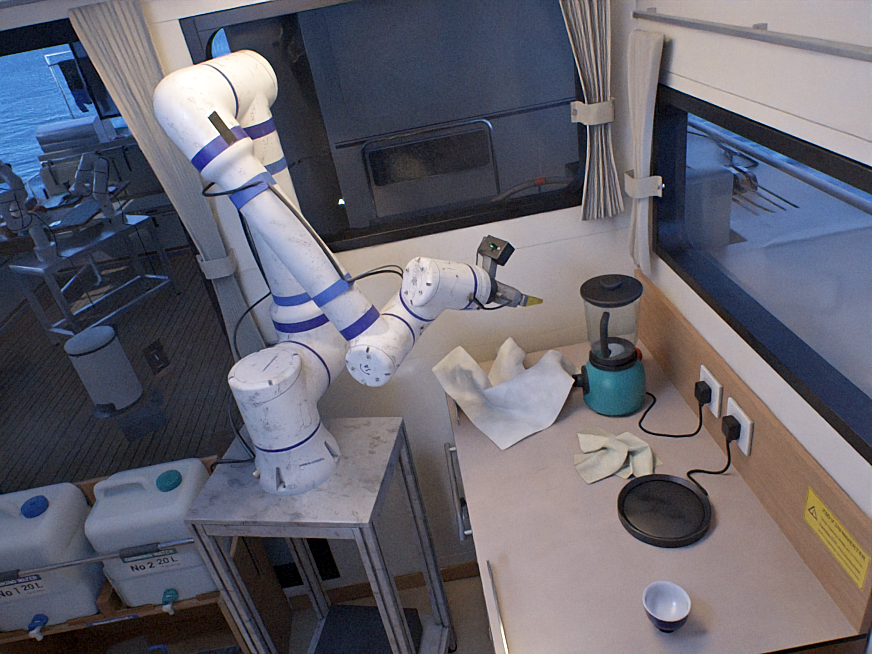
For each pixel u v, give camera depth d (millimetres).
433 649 1903
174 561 1747
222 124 1123
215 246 1560
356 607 1954
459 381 1660
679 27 1237
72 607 1797
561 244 1682
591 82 1449
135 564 1739
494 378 1719
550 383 1526
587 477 1368
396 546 2177
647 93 1326
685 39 1223
